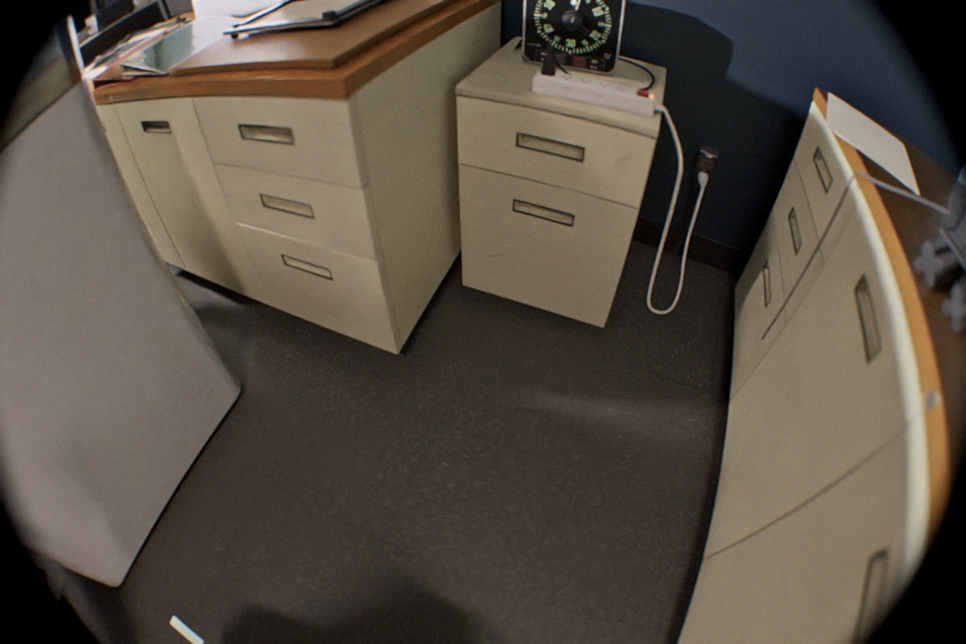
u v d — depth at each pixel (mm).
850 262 516
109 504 681
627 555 854
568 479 972
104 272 600
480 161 954
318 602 789
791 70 818
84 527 604
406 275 978
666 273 1354
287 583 809
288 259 973
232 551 840
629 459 995
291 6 810
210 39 799
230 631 715
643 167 814
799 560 411
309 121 640
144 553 795
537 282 1158
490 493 957
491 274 1201
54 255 483
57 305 511
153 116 759
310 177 734
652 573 823
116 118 813
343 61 597
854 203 518
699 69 950
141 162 910
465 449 1022
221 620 728
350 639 742
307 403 1089
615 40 820
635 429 1042
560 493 953
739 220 1214
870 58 652
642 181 837
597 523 905
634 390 1108
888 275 398
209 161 803
